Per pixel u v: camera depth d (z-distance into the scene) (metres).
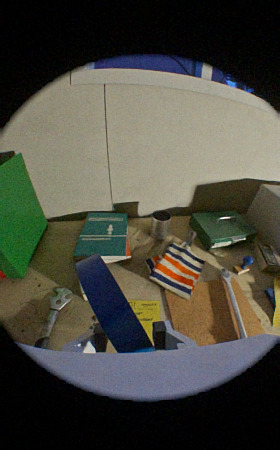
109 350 0.328
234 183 0.694
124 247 0.521
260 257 0.543
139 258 0.541
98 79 0.376
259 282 0.489
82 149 0.506
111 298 0.107
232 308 0.416
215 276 0.503
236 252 0.592
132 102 0.436
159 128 0.500
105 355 0.077
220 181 0.676
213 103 0.463
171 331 0.113
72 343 0.093
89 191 0.614
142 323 0.380
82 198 0.630
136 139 0.513
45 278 0.453
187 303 0.425
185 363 0.071
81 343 0.096
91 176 0.575
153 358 0.075
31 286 0.427
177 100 0.448
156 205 0.711
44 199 0.602
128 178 0.604
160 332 0.114
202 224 0.613
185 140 0.538
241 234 0.582
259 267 0.539
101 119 0.455
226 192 0.722
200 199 0.727
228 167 0.634
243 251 0.598
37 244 0.544
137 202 0.684
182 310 0.409
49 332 0.328
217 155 0.592
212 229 0.593
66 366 0.065
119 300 0.107
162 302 0.428
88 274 0.119
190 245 0.604
